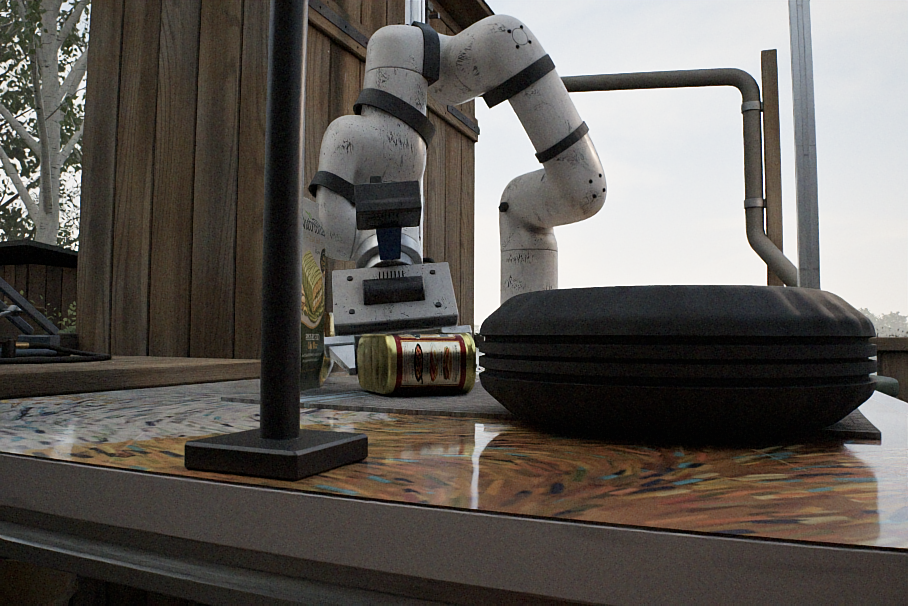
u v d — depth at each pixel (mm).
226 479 278
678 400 353
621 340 367
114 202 1364
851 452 344
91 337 1368
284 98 313
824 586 193
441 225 1796
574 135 819
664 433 376
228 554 286
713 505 238
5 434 385
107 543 322
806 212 1044
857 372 372
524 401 412
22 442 359
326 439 310
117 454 330
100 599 1332
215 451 291
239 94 1252
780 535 201
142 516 292
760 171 1785
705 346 350
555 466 312
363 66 1428
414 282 729
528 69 789
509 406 442
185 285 1277
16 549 338
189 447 296
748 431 370
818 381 361
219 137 1262
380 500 250
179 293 1282
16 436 379
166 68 1323
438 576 239
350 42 1352
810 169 1038
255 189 1224
